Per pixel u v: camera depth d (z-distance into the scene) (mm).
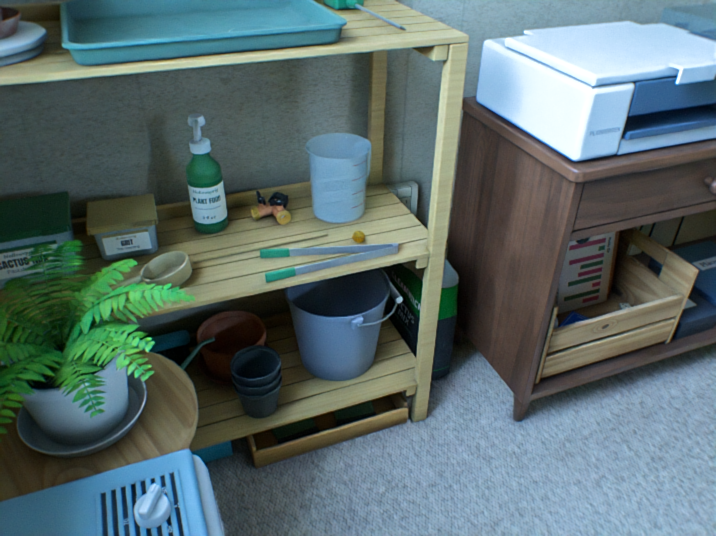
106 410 695
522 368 1186
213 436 1111
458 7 1169
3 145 1001
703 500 1152
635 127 962
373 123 1186
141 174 1114
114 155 1077
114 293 646
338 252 1037
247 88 1101
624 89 877
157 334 1302
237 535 1079
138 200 1035
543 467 1209
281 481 1173
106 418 702
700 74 883
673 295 1295
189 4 929
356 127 1227
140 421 741
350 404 1187
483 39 1227
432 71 1223
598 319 1199
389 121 1248
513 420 1309
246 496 1145
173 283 931
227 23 880
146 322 1268
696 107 1044
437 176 966
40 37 735
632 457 1232
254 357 1149
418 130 1286
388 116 1241
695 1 1376
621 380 1414
